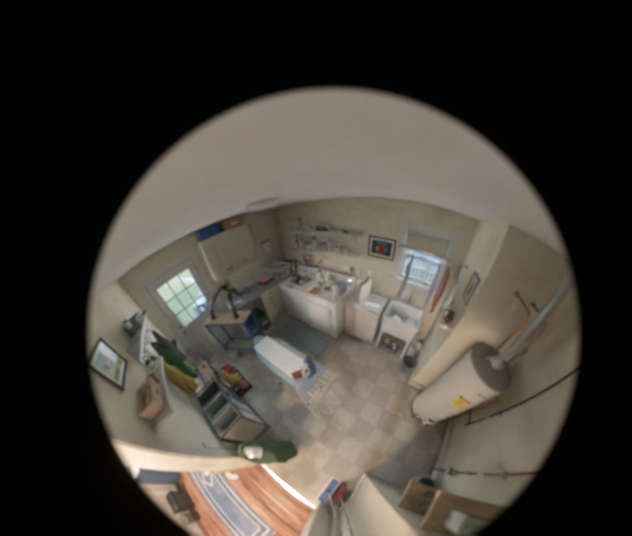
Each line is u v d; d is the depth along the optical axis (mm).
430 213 1268
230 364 2567
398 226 1628
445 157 123
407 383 2207
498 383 705
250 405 2028
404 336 2124
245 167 189
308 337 2987
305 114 62
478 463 701
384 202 1486
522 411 552
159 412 499
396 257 1951
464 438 1130
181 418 804
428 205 1212
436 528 229
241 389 2121
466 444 1034
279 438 1707
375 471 1371
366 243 2082
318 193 1036
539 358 552
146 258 975
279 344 1770
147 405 451
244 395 2141
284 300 3148
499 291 714
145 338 893
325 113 63
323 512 915
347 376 2376
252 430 1469
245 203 775
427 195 625
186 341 2032
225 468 893
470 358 925
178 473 960
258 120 55
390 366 2454
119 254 194
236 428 1208
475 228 1036
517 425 536
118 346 462
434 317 2203
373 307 2246
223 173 175
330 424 1858
